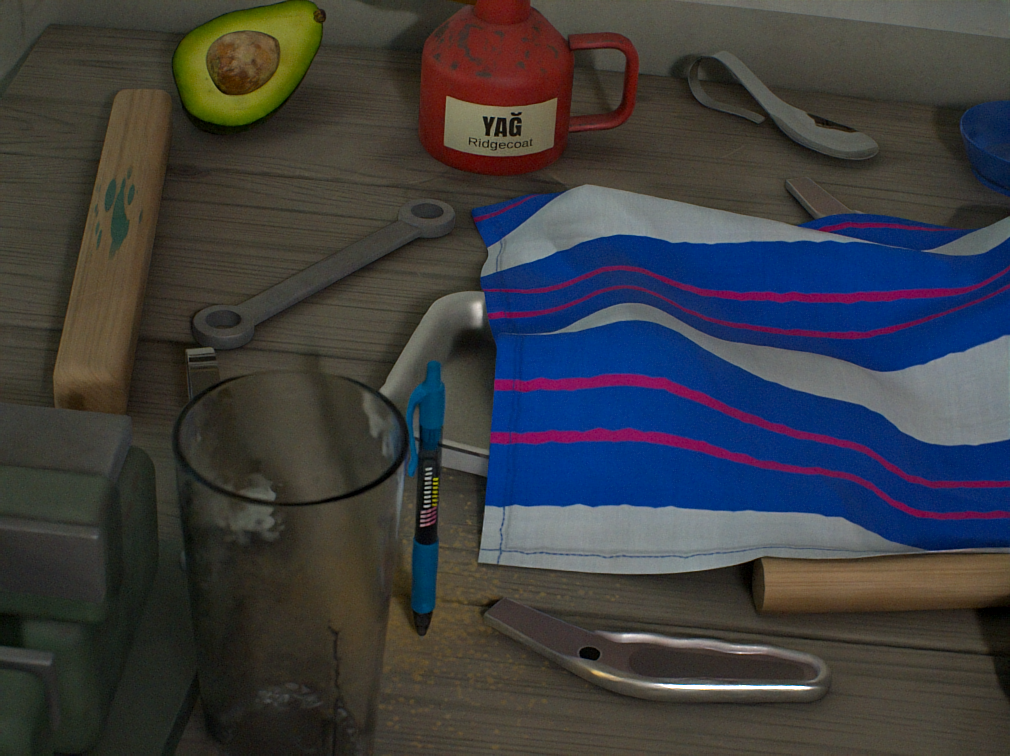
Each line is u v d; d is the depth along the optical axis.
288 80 1.273
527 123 1.230
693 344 1.003
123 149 1.175
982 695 0.908
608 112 1.323
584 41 1.243
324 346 1.091
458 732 0.869
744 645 0.908
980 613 0.952
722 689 0.887
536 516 0.973
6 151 1.238
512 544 0.966
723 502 0.965
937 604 0.942
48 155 1.238
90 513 0.751
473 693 0.889
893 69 1.363
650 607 0.941
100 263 1.076
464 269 1.161
